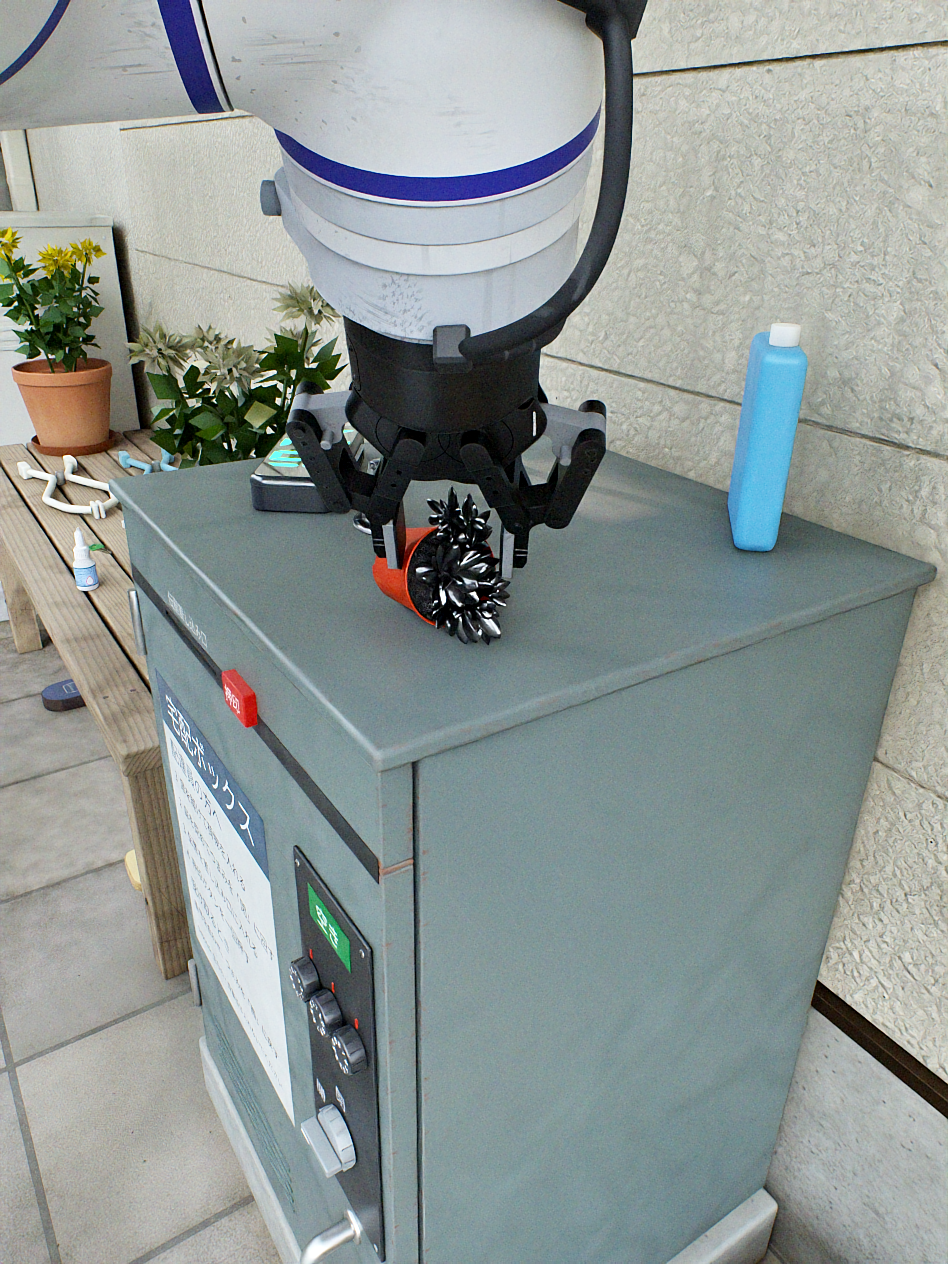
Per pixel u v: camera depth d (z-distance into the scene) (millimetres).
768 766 583
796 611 524
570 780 477
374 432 383
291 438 389
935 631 611
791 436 566
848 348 617
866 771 662
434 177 246
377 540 451
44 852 1416
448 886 455
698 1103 721
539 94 237
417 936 462
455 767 425
